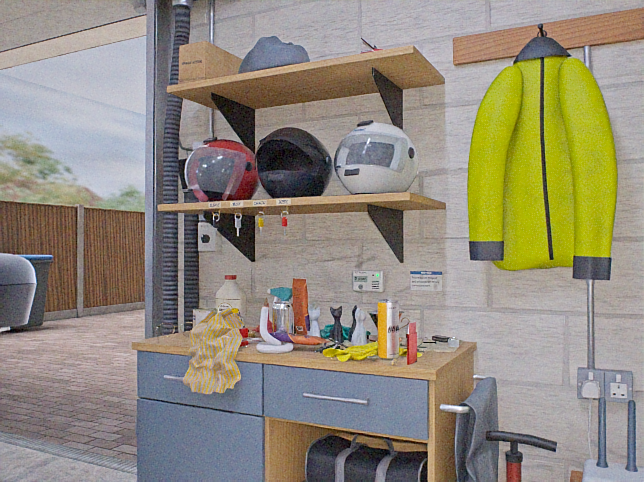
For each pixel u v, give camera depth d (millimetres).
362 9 2034
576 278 1559
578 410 1701
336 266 2066
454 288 1874
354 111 2042
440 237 1896
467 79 1864
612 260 1666
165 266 2171
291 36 2163
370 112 2016
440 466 1461
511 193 1707
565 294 1722
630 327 1643
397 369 1437
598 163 1534
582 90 1573
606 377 1630
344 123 2058
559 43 1721
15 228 8372
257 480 1618
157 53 2336
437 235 1901
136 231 10549
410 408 1422
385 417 1451
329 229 2079
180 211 1965
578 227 1557
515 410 1782
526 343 1770
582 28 1692
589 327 1667
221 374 1642
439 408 1455
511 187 1706
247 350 1679
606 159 1527
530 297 1766
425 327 1915
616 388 1618
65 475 2755
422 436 1408
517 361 1781
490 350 1818
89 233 9583
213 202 1836
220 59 2025
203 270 2331
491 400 1615
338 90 1967
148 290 2320
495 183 1672
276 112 2188
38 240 8713
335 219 2069
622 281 1653
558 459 1725
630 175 1649
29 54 3046
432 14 1919
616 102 1668
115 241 10094
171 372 1765
